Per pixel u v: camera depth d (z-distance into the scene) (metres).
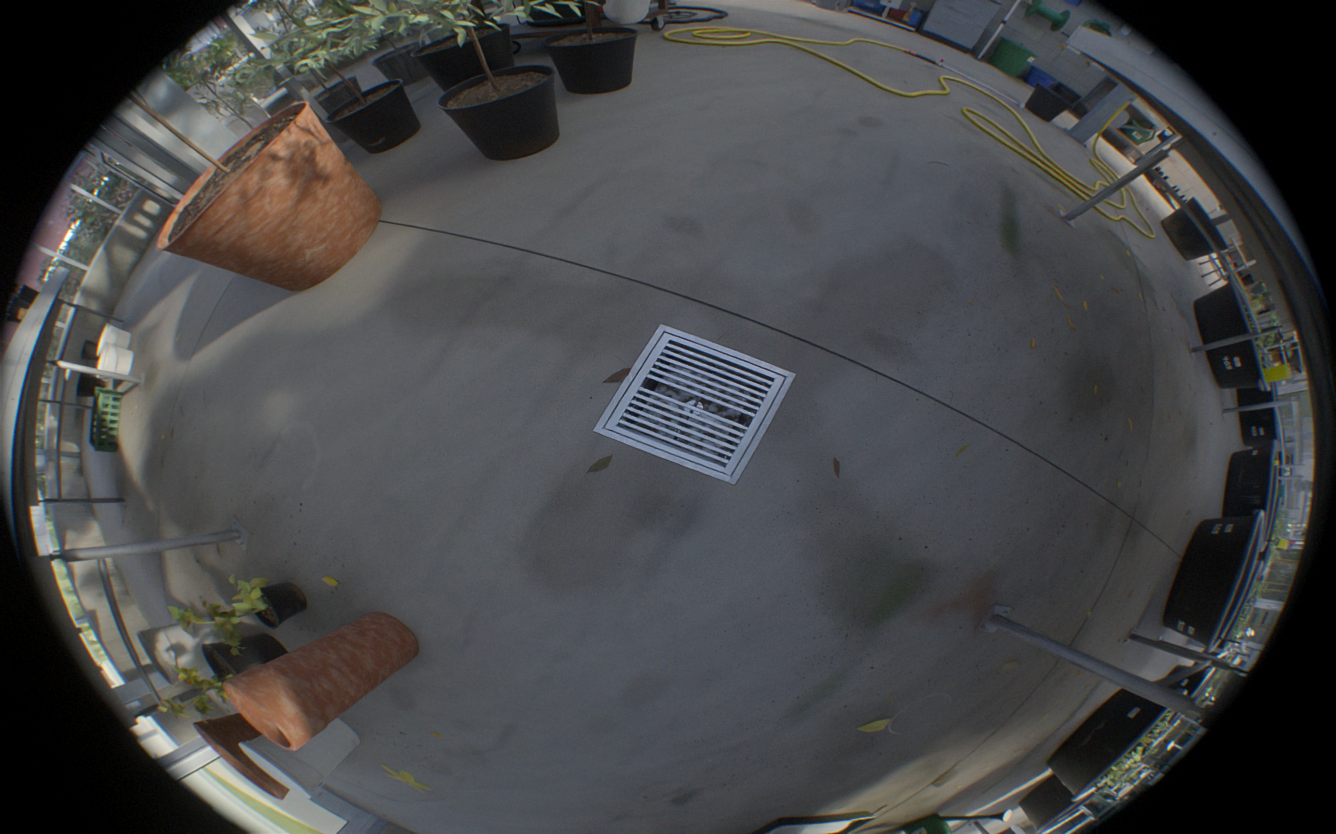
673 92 0.737
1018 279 0.646
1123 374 0.614
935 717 0.492
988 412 0.599
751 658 0.538
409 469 0.588
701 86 0.744
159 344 0.650
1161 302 0.664
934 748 0.467
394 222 0.669
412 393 0.607
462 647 0.538
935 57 0.926
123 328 0.689
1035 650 0.509
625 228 0.652
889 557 0.564
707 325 0.622
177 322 0.659
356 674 0.345
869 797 0.433
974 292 0.637
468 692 0.519
